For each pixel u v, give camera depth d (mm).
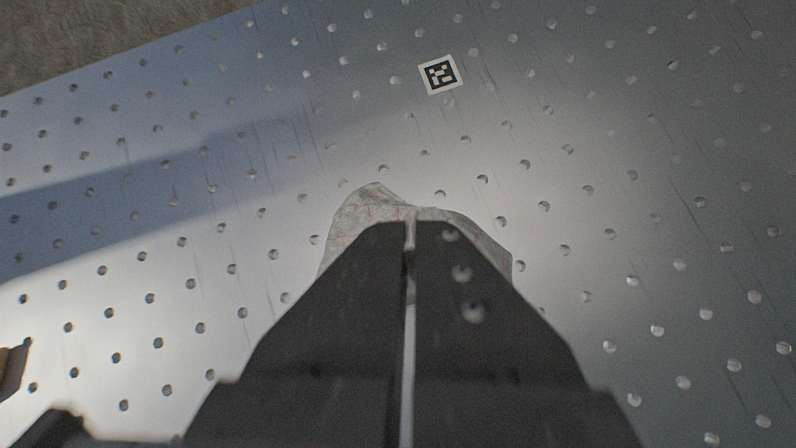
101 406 356
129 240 389
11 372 371
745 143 352
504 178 366
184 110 416
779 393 307
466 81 392
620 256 341
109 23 1460
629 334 327
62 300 382
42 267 391
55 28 1479
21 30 1491
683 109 364
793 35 370
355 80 404
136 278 379
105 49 1435
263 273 368
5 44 1487
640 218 346
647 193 350
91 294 380
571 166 362
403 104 393
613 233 349
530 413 53
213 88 418
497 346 73
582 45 388
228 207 386
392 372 69
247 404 58
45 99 436
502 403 55
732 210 340
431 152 379
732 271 330
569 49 388
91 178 408
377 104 395
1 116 439
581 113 373
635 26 387
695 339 321
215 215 386
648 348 323
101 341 369
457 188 368
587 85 378
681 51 377
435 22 410
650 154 358
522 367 68
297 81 410
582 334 330
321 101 402
